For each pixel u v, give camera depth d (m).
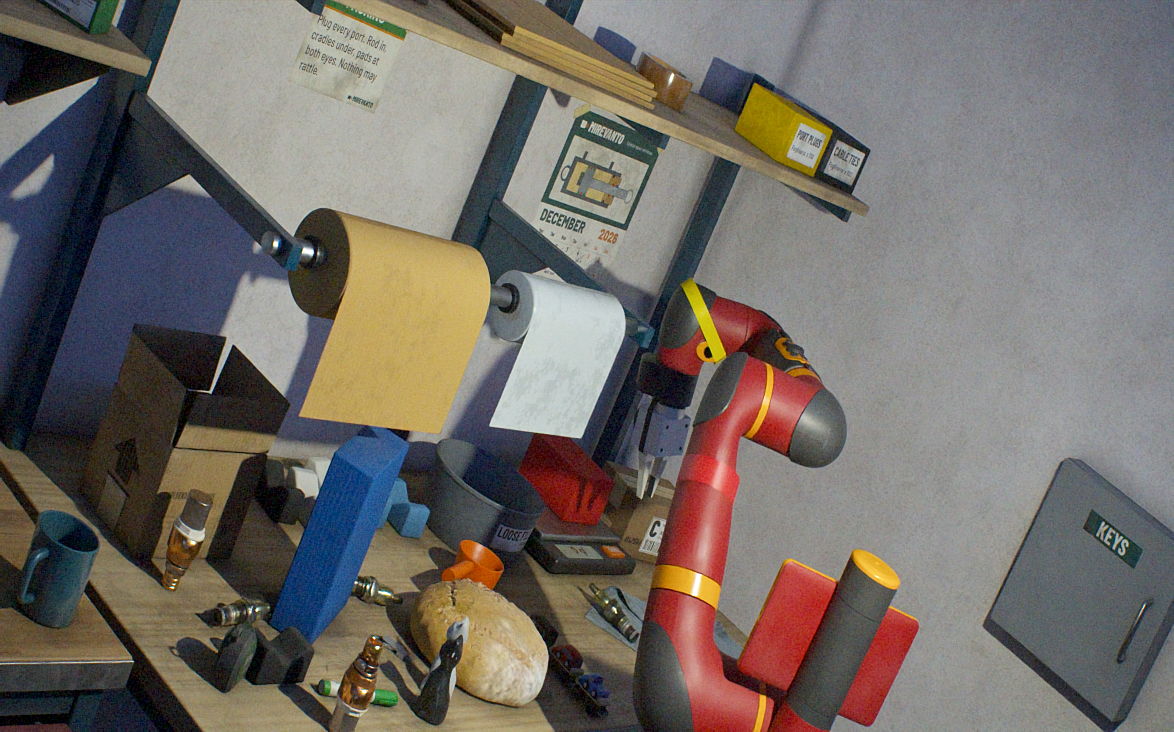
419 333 2.406
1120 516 3.139
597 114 3.313
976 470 3.405
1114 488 3.207
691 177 3.634
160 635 2.321
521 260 3.062
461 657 2.654
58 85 2.258
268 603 2.569
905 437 3.501
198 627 2.396
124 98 2.422
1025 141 3.397
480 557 3.035
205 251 2.731
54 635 2.089
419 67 2.910
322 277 2.284
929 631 3.435
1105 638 3.136
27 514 2.301
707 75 3.522
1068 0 3.364
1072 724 3.244
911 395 3.501
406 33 2.852
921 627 3.446
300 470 2.910
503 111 3.113
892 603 3.488
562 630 3.087
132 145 2.421
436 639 2.668
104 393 2.698
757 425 2.693
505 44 2.551
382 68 2.846
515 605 3.068
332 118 2.813
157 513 2.454
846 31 3.654
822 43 3.686
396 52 2.854
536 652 2.741
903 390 3.512
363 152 2.898
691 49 3.445
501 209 3.088
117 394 2.499
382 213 2.996
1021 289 3.379
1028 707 3.299
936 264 3.491
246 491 2.583
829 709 2.543
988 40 3.460
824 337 3.629
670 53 3.400
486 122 3.093
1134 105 3.268
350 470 2.461
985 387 3.407
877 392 3.546
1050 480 3.312
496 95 3.081
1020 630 3.236
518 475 3.298
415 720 2.514
